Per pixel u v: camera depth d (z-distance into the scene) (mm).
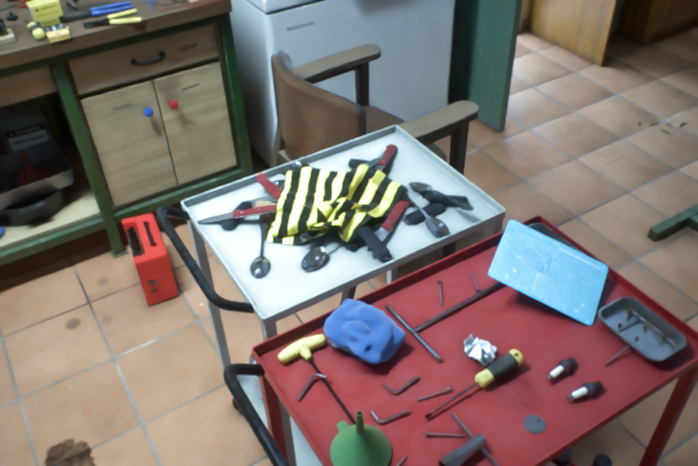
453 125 2118
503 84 3113
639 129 3263
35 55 2075
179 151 2590
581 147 3160
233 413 2096
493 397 1184
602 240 2659
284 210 1537
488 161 3094
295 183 1629
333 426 1149
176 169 2627
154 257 2339
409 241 1506
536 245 1373
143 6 2275
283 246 1505
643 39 3929
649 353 1246
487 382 1188
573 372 1220
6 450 2019
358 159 1731
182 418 2087
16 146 2707
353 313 1272
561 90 3574
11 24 2192
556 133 3257
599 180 2959
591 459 1941
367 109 2567
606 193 2887
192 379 2200
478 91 3281
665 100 3465
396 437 1129
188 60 2406
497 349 1265
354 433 1068
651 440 1436
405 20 2815
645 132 3241
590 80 3650
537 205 2838
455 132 2183
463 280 1407
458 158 2248
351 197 1590
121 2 2271
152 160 2550
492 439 1121
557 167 3043
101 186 2470
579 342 1272
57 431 2065
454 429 1137
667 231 2652
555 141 3204
